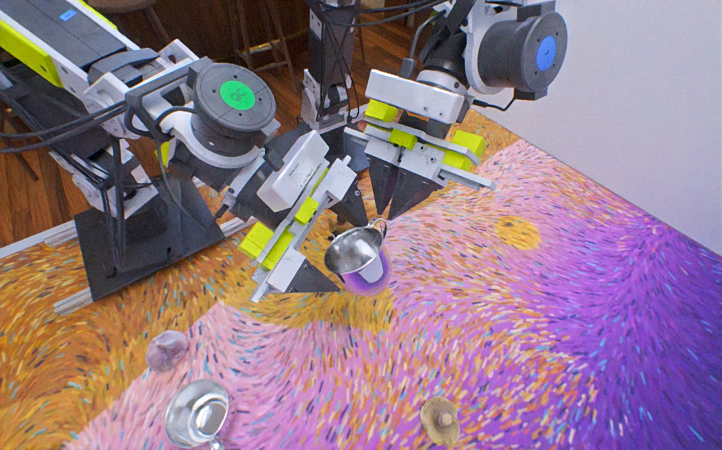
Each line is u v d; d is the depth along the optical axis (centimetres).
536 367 50.5
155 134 27.5
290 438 44.3
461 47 32.9
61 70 29.0
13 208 177.8
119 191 34.2
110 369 49.6
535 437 44.7
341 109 68.1
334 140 73.6
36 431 44.4
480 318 55.4
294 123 231.3
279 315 55.3
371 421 45.7
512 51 26.9
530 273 61.2
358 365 50.4
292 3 269.2
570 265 62.4
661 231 68.0
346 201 38.4
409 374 49.6
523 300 57.7
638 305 57.3
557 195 74.2
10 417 45.4
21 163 182.9
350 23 37.9
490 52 28.9
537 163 81.2
